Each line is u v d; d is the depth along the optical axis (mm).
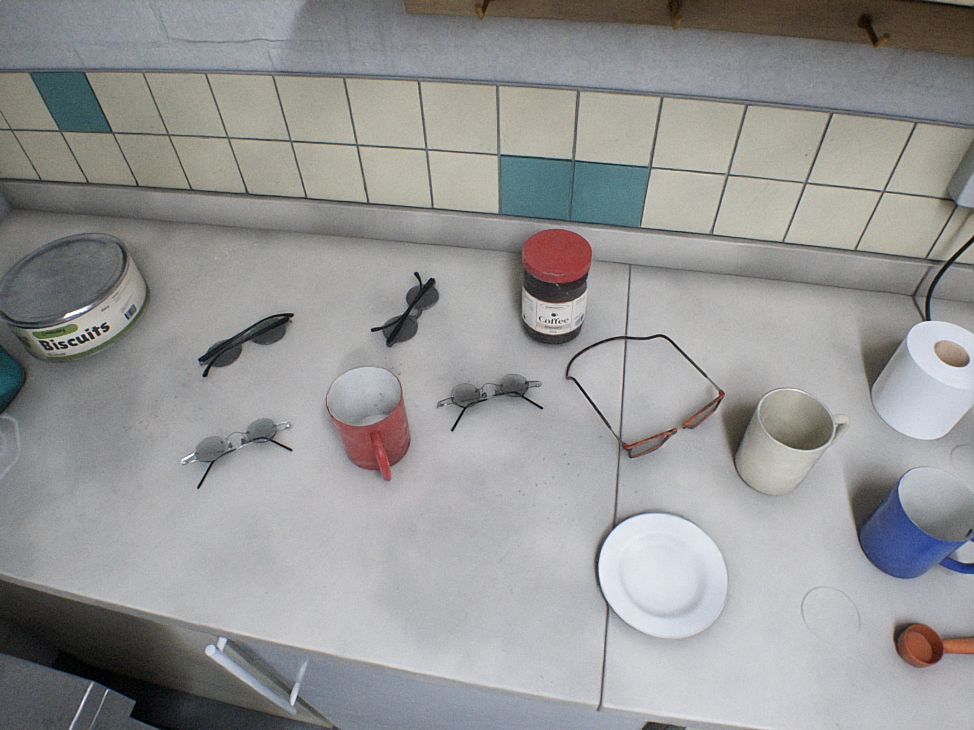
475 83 782
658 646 591
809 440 684
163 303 919
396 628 610
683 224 878
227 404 795
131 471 733
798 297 887
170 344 865
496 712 832
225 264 970
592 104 771
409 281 931
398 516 689
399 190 925
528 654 591
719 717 547
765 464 654
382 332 867
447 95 797
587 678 575
